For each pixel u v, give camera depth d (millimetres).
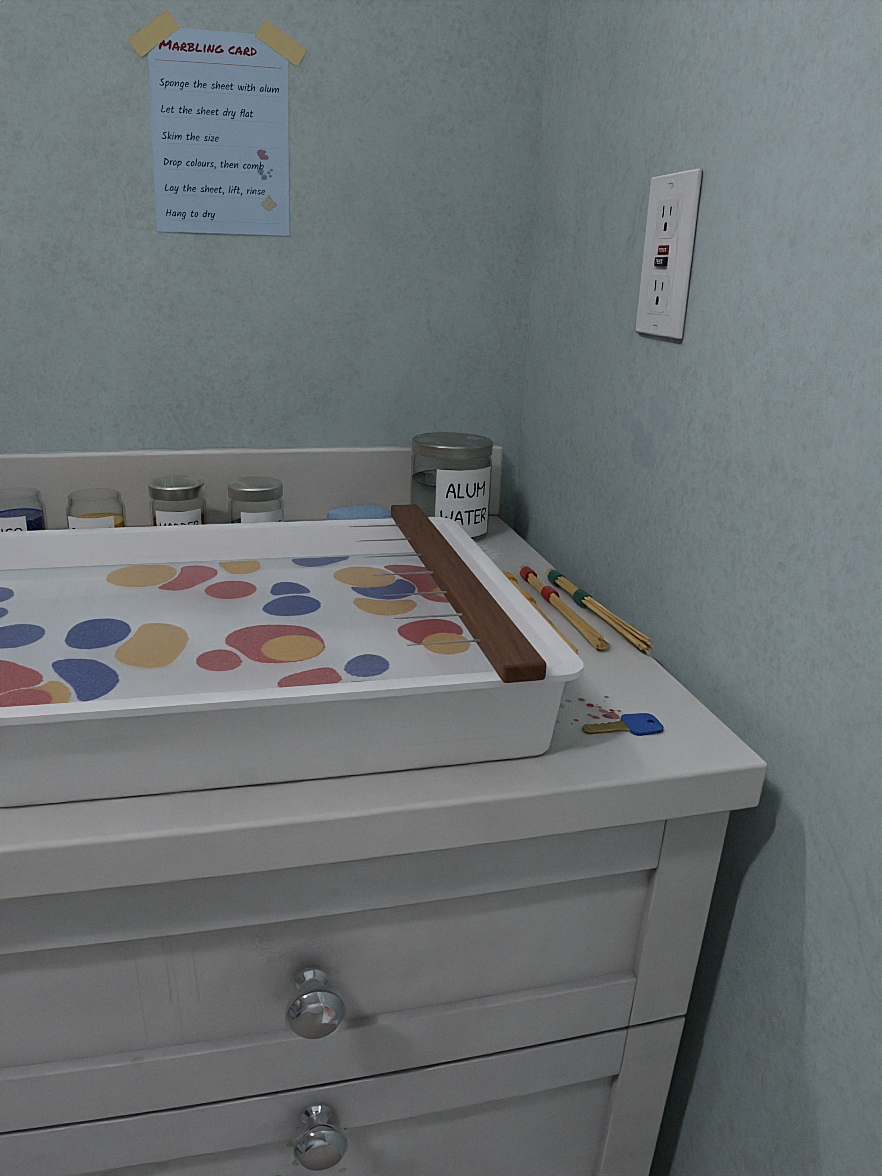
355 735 438
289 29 746
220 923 446
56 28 701
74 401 818
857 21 406
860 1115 445
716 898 588
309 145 786
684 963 549
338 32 757
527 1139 591
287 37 747
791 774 500
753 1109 548
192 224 786
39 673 475
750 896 546
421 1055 521
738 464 538
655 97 609
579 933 525
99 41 713
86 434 832
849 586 444
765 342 503
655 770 469
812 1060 486
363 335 863
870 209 410
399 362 882
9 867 386
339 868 452
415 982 507
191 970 463
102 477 832
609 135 686
